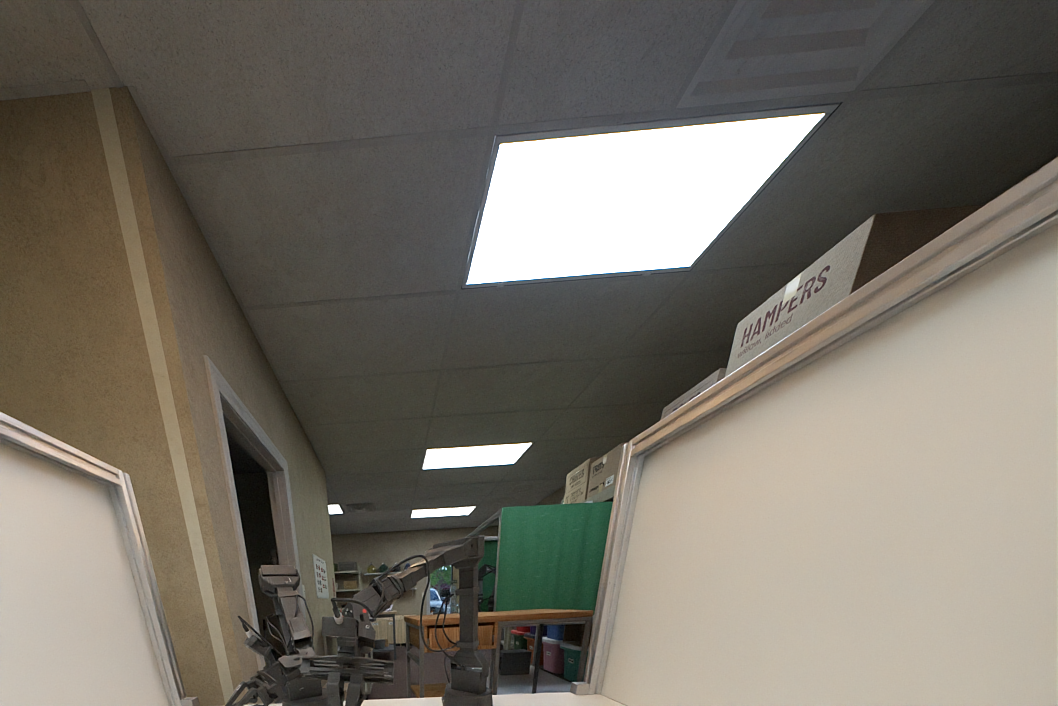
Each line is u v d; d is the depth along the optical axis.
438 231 1.406
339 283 1.615
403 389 2.449
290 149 1.131
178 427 1.259
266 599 4.305
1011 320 0.337
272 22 0.885
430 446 3.384
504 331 1.955
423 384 2.403
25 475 0.654
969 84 1.054
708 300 1.808
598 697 0.992
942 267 0.354
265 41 0.914
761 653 0.575
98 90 0.984
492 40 0.930
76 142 1.020
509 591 2.531
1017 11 0.922
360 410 2.691
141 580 0.932
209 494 1.353
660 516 0.774
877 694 0.439
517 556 2.447
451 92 1.022
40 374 1.214
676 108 1.077
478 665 0.782
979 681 0.363
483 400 2.636
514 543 2.419
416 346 2.039
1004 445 0.343
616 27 0.918
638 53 0.964
